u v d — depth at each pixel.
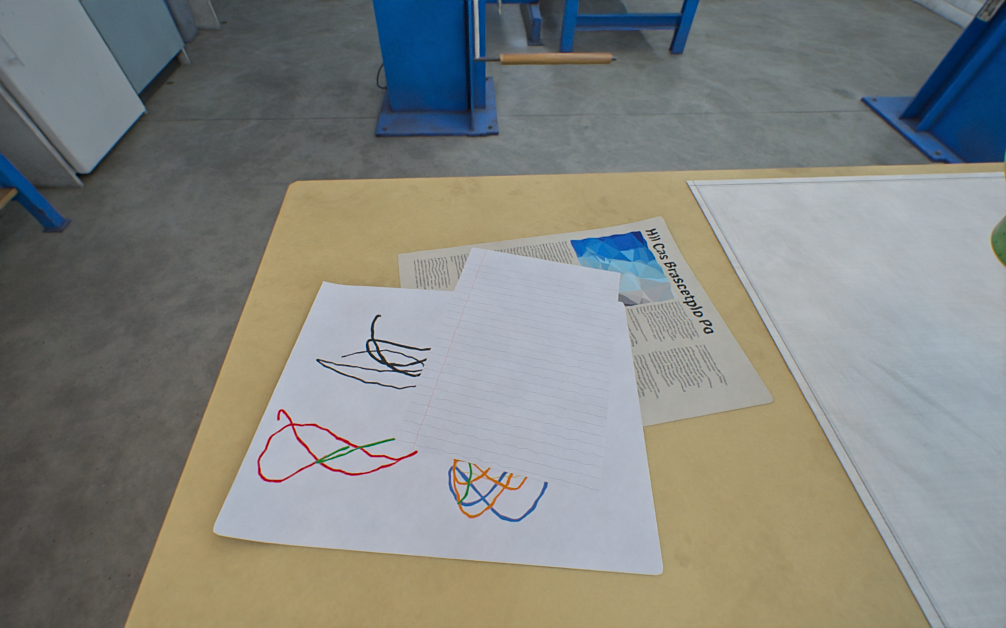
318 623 0.254
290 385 0.343
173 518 0.288
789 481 0.307
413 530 0.284
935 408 0.342
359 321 0.388
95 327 1.443
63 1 1.795
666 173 0.534
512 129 2.236
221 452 0.315
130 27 2.168
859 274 0.430
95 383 1.316
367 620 0.255
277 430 0.320
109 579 1.006
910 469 0.312
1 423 1.235
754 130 2.257
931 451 0.321
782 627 0.255
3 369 1.342
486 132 2.178
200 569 0.270
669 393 0.348
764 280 0.424
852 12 3.333
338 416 0.333
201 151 2.082
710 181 0.522
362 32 2.988
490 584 0.267
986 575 0.272
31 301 1.508
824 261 0.441
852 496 0.301
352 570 0.271
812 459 0.317
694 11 2.642
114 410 1.263
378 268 0.430
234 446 0.318
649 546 0.280
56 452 1.186
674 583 0.268
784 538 0.285
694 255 0.446
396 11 1.935
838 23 3.190
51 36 1.739
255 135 2.174
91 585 0.999
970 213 0.491
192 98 2.397
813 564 0.275
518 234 0.463
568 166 2.040
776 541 0.283
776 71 2.687
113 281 1.569
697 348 0.375
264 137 2.163
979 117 1.998
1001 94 1.912
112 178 1.944
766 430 0.330
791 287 0.419
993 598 0.265
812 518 0.292
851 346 0.377
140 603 0.259
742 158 2.097
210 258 1.645
